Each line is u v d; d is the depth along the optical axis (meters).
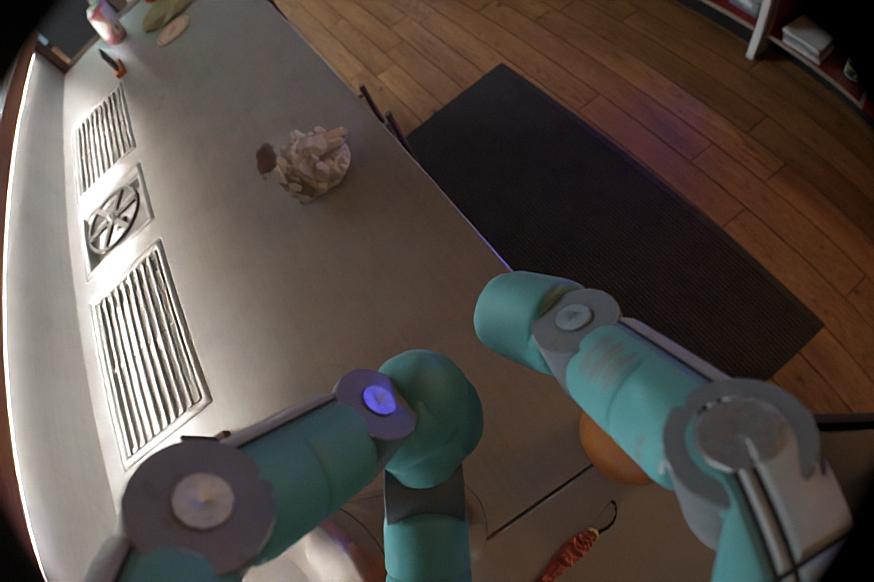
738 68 1.365
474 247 0.446
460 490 0.082
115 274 0.630
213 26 0.804
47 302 0.588
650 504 0.321
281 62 0.672
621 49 1.543
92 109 0.872
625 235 1.301
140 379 0.545
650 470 0.055
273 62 0.679
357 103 0.577
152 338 0.555
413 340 0.433
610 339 0.066
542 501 0.349
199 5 0.869
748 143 1.271
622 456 0.283
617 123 1.443
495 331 0.089
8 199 0.601
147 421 0.511
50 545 0.372
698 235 1.230
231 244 0.563
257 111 0.645
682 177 1.307
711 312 1.149
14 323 0.508
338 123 0.575
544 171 1.466
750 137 1.275
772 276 1.125
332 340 0.463
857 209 1.093
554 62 1.620
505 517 0.352
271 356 0.482
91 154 0.805
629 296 1.237
